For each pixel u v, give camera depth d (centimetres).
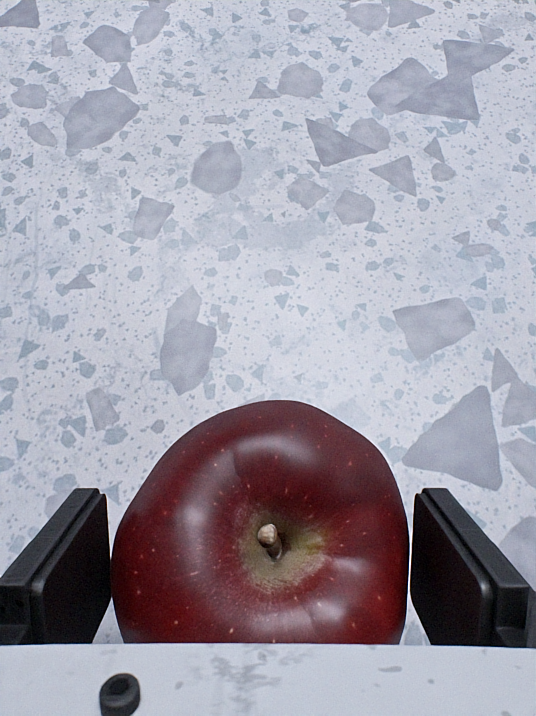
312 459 10.9
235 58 28.1
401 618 10.8
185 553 10.1
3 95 27.1
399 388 20.7
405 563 11.5
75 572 10.1
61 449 19.8
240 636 9.7
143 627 10.1
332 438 11.4
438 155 25.4
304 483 10.8
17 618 8.5
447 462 19.6
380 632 10.1
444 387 20.8
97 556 11.5
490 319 21.9
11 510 19.0
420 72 27.6
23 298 22.4
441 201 24.3
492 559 9.0
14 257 23.2
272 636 9.8
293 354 21.3
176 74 27.6
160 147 25.7
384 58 28.0
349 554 10.8
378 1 29.9
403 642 17.3
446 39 28.6
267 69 27.8
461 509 10.8
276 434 11.2
